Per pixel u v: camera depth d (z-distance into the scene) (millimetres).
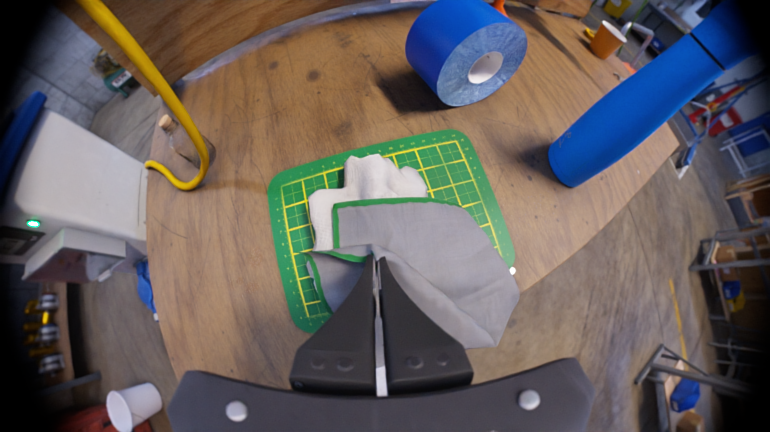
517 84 305
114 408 487
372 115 273
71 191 144
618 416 769
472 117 279
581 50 381
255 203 240
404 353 65
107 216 211
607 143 164
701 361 807
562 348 954
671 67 72
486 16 154
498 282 208
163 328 189
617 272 1072
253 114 273
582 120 190
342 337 72
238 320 205
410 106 279
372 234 177
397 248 178
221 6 210
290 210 236
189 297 206
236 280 217
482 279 202
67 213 135
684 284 1038
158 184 242
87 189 173
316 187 243
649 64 91
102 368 692
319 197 194
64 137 132
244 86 289
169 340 186
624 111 129
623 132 140
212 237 227
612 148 162
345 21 338
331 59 303
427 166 254
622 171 278
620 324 974
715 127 1712
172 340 187
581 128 192
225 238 228
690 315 951
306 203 239
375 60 302
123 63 172
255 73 297
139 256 333
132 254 309
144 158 1183
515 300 217
